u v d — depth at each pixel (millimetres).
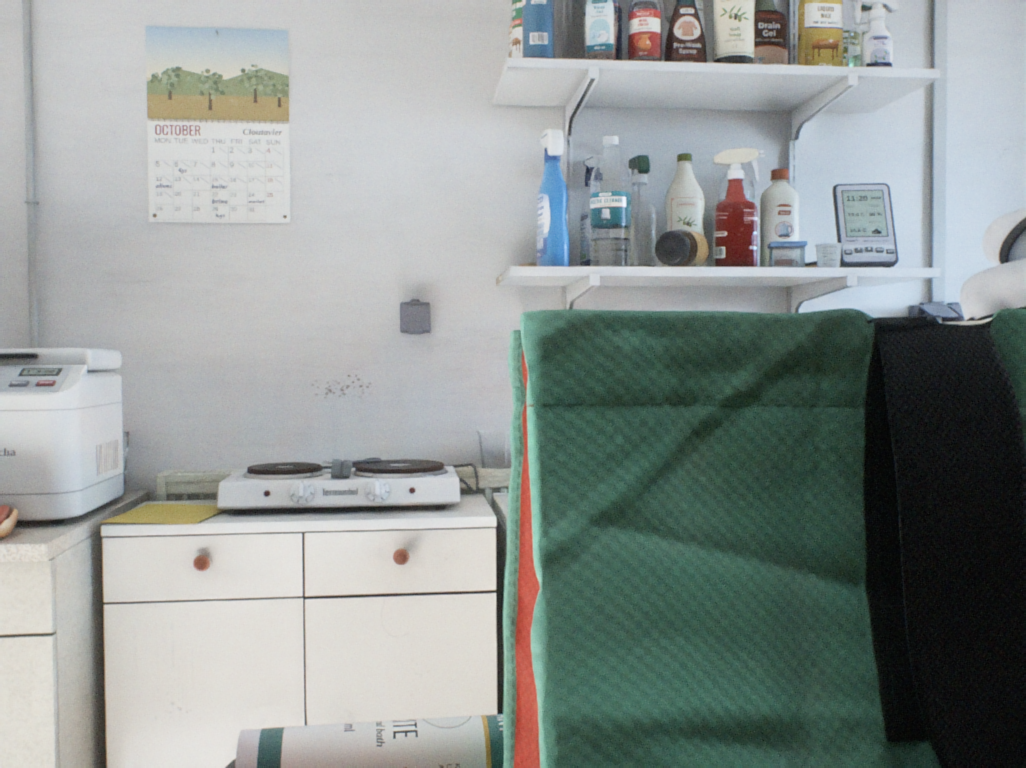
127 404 2065
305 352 2102
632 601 298
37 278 2038
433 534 1743
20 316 2037
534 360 307
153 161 2053
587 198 2157
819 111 2065
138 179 2054
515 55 1947
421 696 1749
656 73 1879
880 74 1909
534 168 2143
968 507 296
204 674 1707
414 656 1746
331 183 2097
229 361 2085
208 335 2079
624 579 299
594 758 285
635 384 309
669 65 1863
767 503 314
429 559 1743
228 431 2090
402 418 2129
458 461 2145
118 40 2041
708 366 311
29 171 2011
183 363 2075
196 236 2070
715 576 305
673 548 305
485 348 2143
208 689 1709
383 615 1738
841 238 1980
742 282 2061
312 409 2107
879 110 2223
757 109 2164
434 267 2126
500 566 1884
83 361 1711
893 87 1989
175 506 1860
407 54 2105
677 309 2187
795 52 2183
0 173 2024
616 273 1865
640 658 295
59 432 1619
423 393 2132
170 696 1702
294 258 2093
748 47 1902
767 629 306
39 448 1611
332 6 2085
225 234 2076
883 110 2224
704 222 2187
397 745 552
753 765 293
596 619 295
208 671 1708
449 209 2125
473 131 2126
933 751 306
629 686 291
